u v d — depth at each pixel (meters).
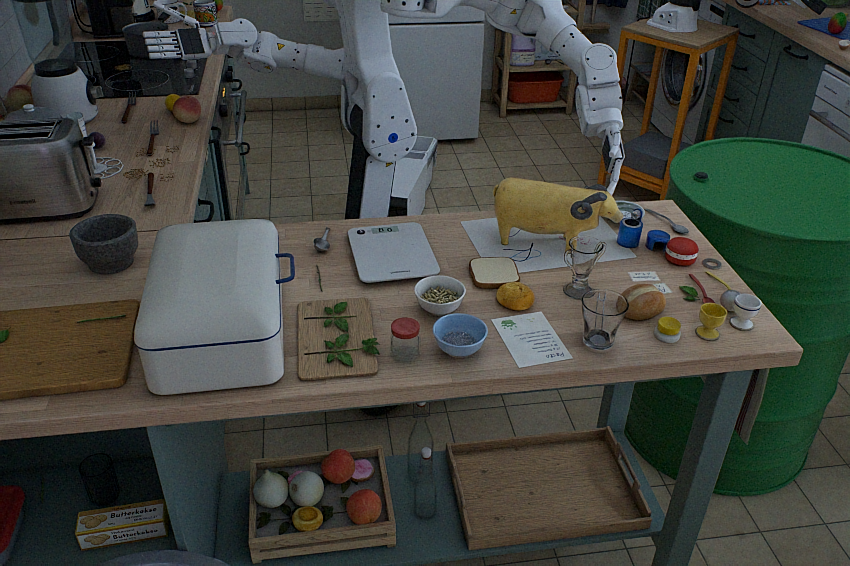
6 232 1.736
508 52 4.462
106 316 1.451
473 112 4.235
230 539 1.865
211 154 2.513
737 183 2.048
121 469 1.740
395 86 2.091
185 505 1.527
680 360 1.405
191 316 1.245
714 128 3.722
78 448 1.724
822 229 1.852
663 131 4.479
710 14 3.851
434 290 1.528
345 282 1.594
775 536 2.176
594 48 1.801
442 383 1.345
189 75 2.557
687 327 1.487
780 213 1.915
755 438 2.165
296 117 4.638
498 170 4.086
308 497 1.833
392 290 1.573
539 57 4.663
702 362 1.414
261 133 4.433
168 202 1.865
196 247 1.409
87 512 1.571
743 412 1.776
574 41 1.832
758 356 1.428
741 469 2.233
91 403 1.285
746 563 2.101
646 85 4.913
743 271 1.907
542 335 1.456
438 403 2.601
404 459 2.088
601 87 1.792
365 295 1.557
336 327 1.453
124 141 2.153
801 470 2.369
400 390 1.338
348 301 1.523
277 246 1.482
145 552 1.493
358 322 1.467
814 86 3.074
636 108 4.854
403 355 1.402
